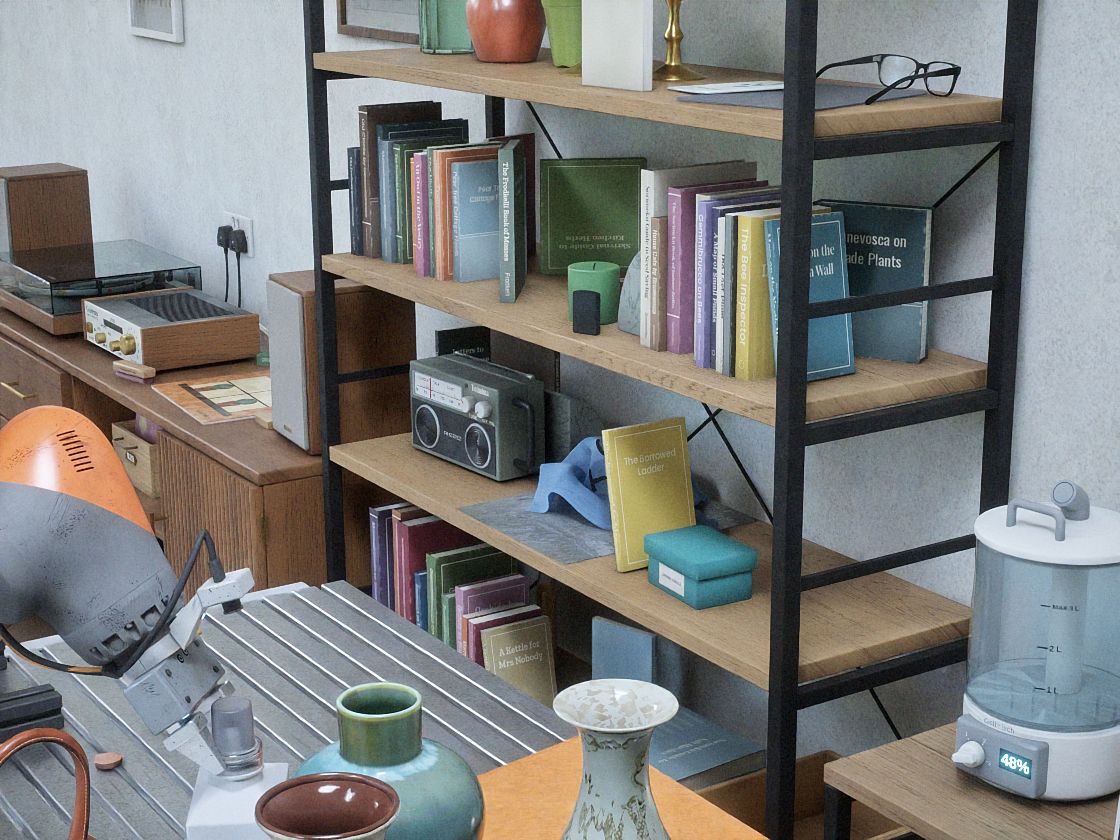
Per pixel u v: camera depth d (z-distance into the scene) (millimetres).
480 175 2786
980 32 2270
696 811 1883
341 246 3823
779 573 2144
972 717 2010
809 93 2000
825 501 2651
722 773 2631
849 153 2052
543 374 3051
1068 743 1947
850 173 2504
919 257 2267
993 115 2190
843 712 2688
